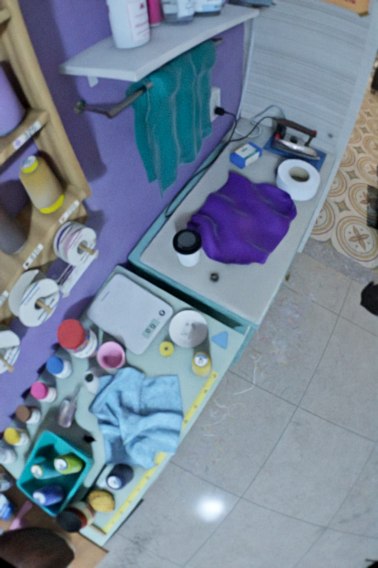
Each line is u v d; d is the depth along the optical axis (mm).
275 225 971
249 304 881
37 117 361
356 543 1026
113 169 740
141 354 854
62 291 782
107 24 441
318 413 1474
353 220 2006
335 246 1920
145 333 862
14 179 482
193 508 1281
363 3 528
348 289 1783
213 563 1092
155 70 527
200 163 1185
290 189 1005
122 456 722
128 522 1242
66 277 773
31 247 489
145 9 363
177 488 1342
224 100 1079
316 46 799
